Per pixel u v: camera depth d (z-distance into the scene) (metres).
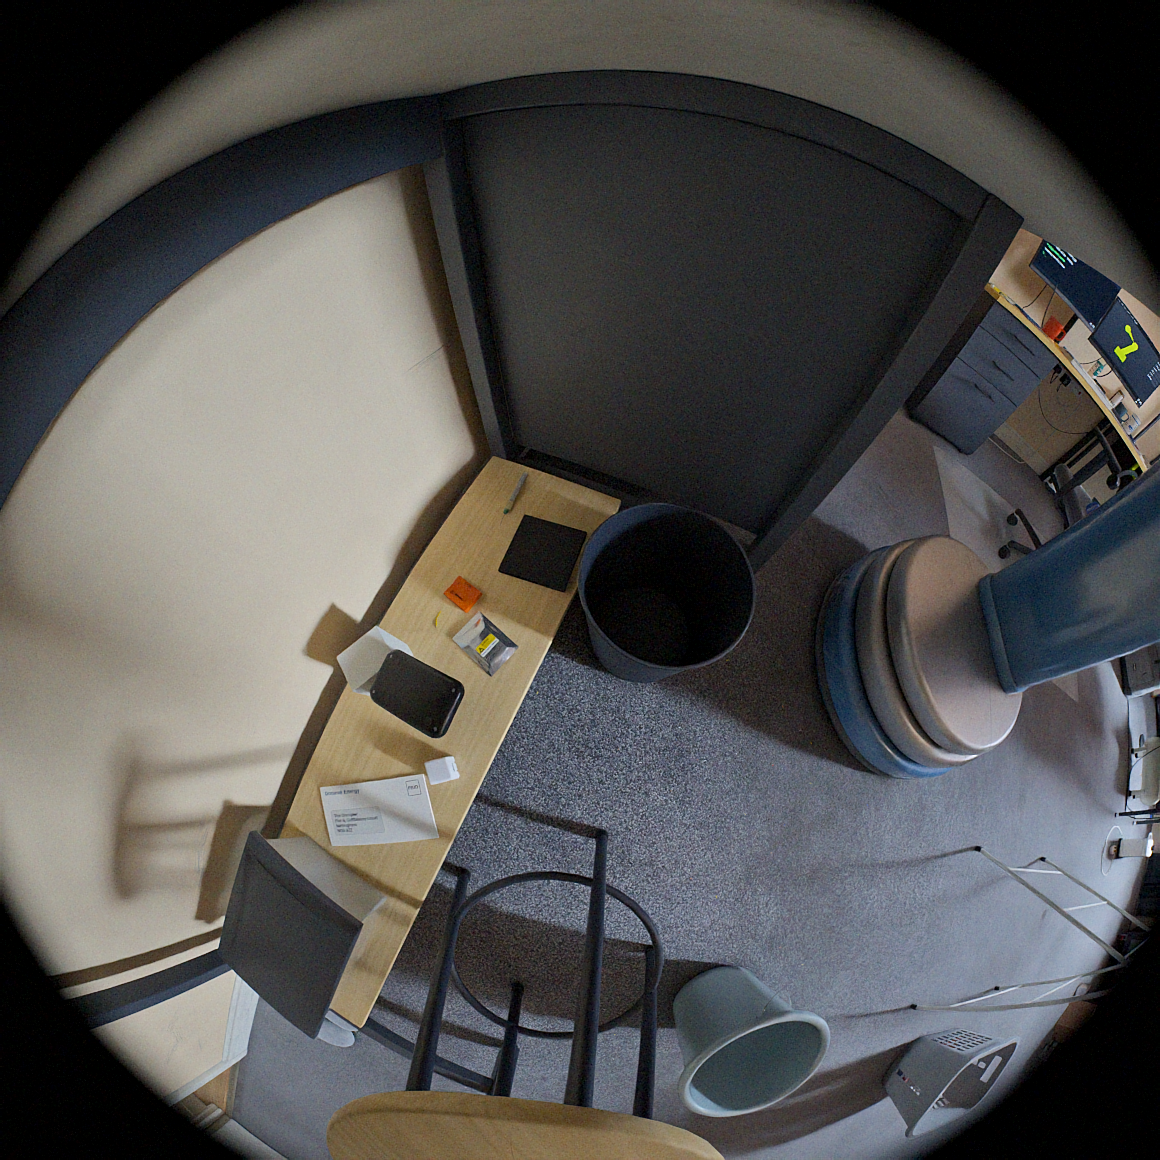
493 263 0.392
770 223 0.230
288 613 0.461
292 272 0.233
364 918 0.421
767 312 0.326
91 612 0.159
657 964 0.408
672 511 0.608
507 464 0.765
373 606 0.671
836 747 0.717
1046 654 0.367
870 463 1.063
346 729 0.552
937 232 0.139
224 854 0.370
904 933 0.495
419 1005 0.467
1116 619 0.205
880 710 0.587
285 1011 0.221
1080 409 0.719
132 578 0.205
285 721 0.507
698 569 0.700
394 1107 0.062
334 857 0.461
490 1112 0.071
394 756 0.540
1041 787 0.583
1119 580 0.199
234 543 0.333
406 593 0.651
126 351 0.117
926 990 0.384
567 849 0.647
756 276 0.293
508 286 0.424
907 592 0.566
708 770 0.710
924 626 0.537
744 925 0.567
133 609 0.212
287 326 0.271
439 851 0.484
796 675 0.785
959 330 0.786
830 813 0.657
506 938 0.562
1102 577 0.238
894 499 1.005
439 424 0.635
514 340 0.517
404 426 0.551
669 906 0.596
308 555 0.466
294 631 0.484
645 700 0.768
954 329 0.190
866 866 0.595
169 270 0.092
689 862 0.634
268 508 0.367
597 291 0.392
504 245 0.361
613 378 0.520
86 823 0.124
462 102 0.155
